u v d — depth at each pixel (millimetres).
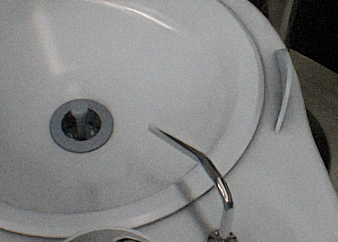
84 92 534
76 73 540
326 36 1670
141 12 553
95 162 492
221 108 498
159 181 461
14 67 519
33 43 532
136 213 403
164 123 517
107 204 442
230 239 405
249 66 495
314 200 437
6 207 389
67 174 478
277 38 528
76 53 545
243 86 483
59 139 500
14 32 525
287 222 423
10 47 521
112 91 537
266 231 417
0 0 511
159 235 403
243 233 413
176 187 420
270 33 530
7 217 384
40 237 387
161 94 533
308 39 1710
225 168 436
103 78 542
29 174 467
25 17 531
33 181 461
